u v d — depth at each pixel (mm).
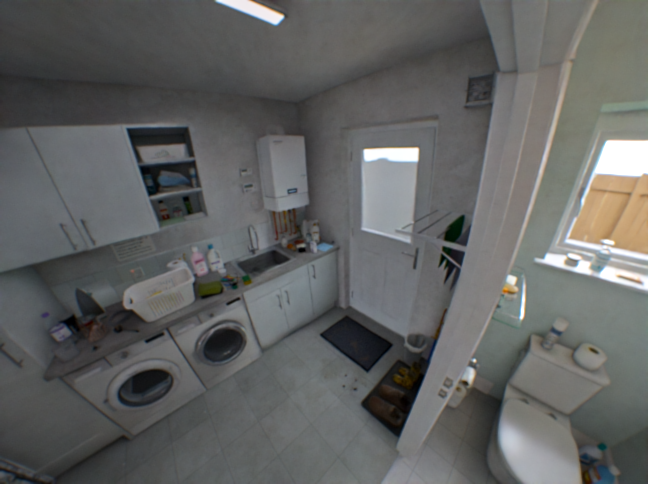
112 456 1069
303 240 2356
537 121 325
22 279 862
